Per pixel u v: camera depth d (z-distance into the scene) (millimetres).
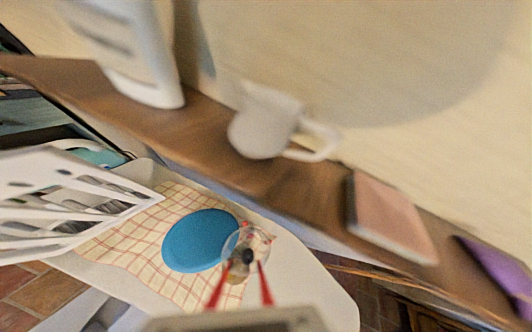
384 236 117
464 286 131
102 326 648
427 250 123
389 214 138
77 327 626
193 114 157
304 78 132
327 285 423
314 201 135
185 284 316
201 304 306
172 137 124
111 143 952
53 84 116
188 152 119
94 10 78
